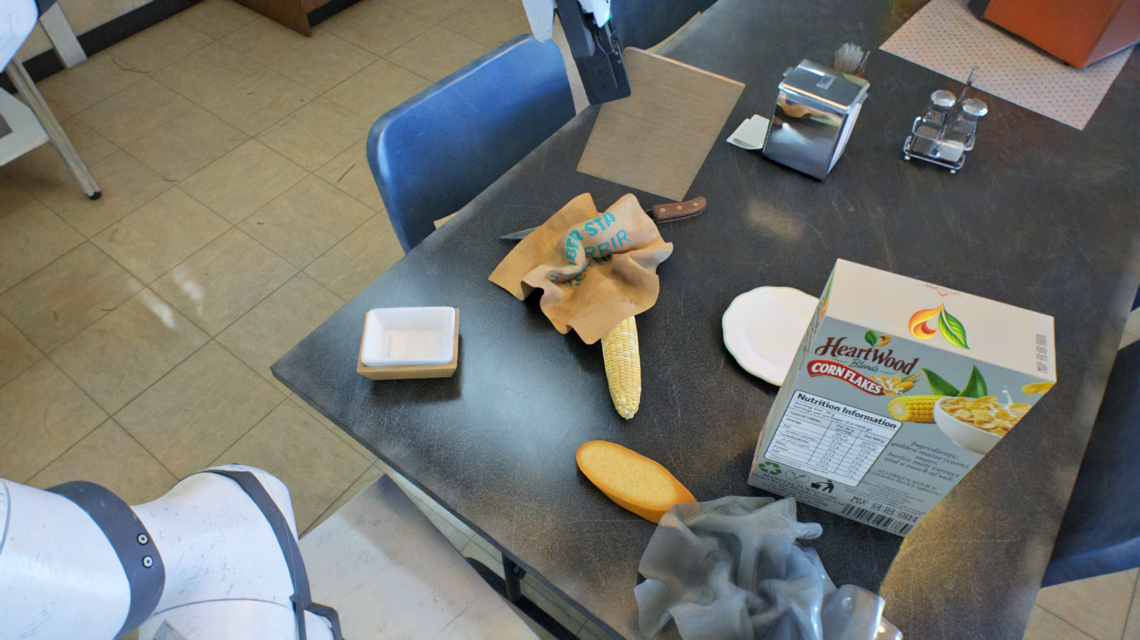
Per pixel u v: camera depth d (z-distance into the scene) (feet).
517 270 3.450
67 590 1.340
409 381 3.088
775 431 2.481
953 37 4.834
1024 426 2.979
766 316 3.297
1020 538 2.680
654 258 3.359
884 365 2.050
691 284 3.443
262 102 8.338
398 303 3.353
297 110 8.248
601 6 1.442
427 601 2.907
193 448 5.580
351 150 7.814
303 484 5.406
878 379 2.102
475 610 2.887
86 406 5.800
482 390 3.064
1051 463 2.874
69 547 1.367
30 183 7.451
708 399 3.047
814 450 2.480
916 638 2.458
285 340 6.231
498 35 9.262
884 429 2.260
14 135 6.745
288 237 6.995
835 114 3.581
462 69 4.112
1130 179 3.958
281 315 6.400
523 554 2.630
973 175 3.959
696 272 3.491
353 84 8.570
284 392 5.905
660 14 5.480
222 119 8.136
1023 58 4.690
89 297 6.506
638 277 3.268
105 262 6.773
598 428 2.956
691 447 2.906
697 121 1.799
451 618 2.867
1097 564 2.555
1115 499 2.863
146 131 7.995
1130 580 5.007
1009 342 1.938
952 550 2.651
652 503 2.686
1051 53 4.626
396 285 3.420
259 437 5.646
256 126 8.061
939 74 4.562
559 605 4.882
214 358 6.106
